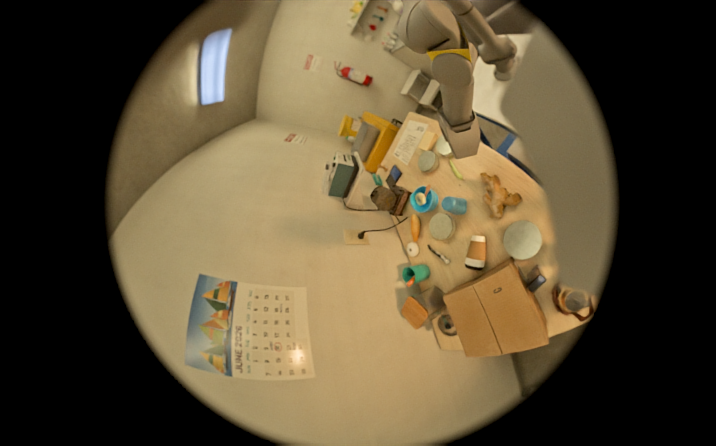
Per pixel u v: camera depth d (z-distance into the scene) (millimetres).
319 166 919
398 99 1494
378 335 311
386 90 1382
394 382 181
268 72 885
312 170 848
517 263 187
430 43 85
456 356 261
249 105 981
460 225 386
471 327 181
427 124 567
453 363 235
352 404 108
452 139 236
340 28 693
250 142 803
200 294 163
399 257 605
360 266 498
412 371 216
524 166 421
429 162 517
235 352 118
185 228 239
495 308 153
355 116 1609
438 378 187
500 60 132
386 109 1593
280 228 471
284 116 1369
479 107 290
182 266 168
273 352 171
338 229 592
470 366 210
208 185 405
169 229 187
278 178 663
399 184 754
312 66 995
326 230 562
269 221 468
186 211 272
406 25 72
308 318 289
